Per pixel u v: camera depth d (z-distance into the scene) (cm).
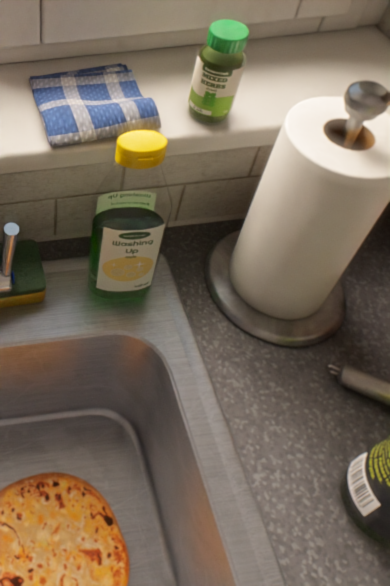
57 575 60.0
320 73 65.2
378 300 63.2
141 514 64.2
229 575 47.3
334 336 60.5
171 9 63.5
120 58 69.0
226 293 63.3
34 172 62.8
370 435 53.5
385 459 43.5
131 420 70.4
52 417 72.0
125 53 69.7
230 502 50.0
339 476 51.3
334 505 49.7
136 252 57.7
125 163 50.8
